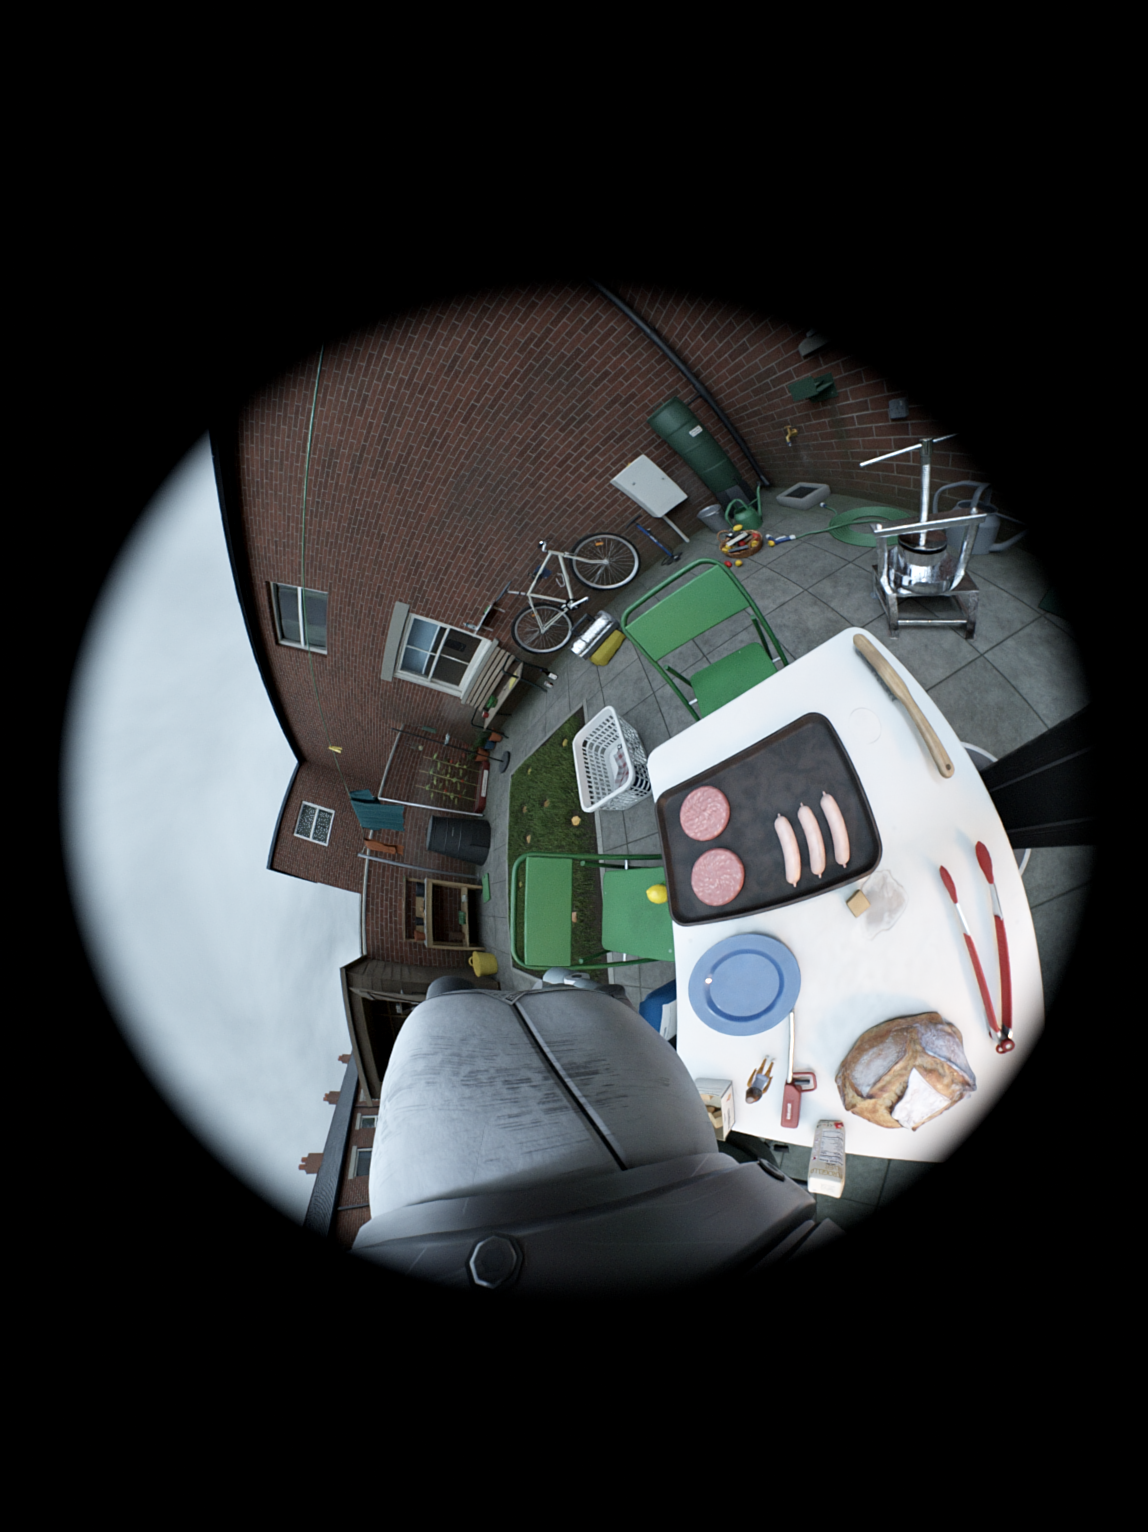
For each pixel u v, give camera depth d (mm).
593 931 1493
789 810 290
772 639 507
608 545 1702
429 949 2709
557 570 1981
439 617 2250
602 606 2460
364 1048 858
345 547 868
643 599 603
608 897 903
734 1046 198
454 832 3180
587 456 715
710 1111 125
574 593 2281
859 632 171
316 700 2602
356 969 1457
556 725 2596
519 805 2761
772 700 337
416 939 2415
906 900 95
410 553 1339
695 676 803
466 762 4463
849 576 402
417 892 2772
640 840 1416
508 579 2007
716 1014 250
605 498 1165
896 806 138
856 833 188
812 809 257
